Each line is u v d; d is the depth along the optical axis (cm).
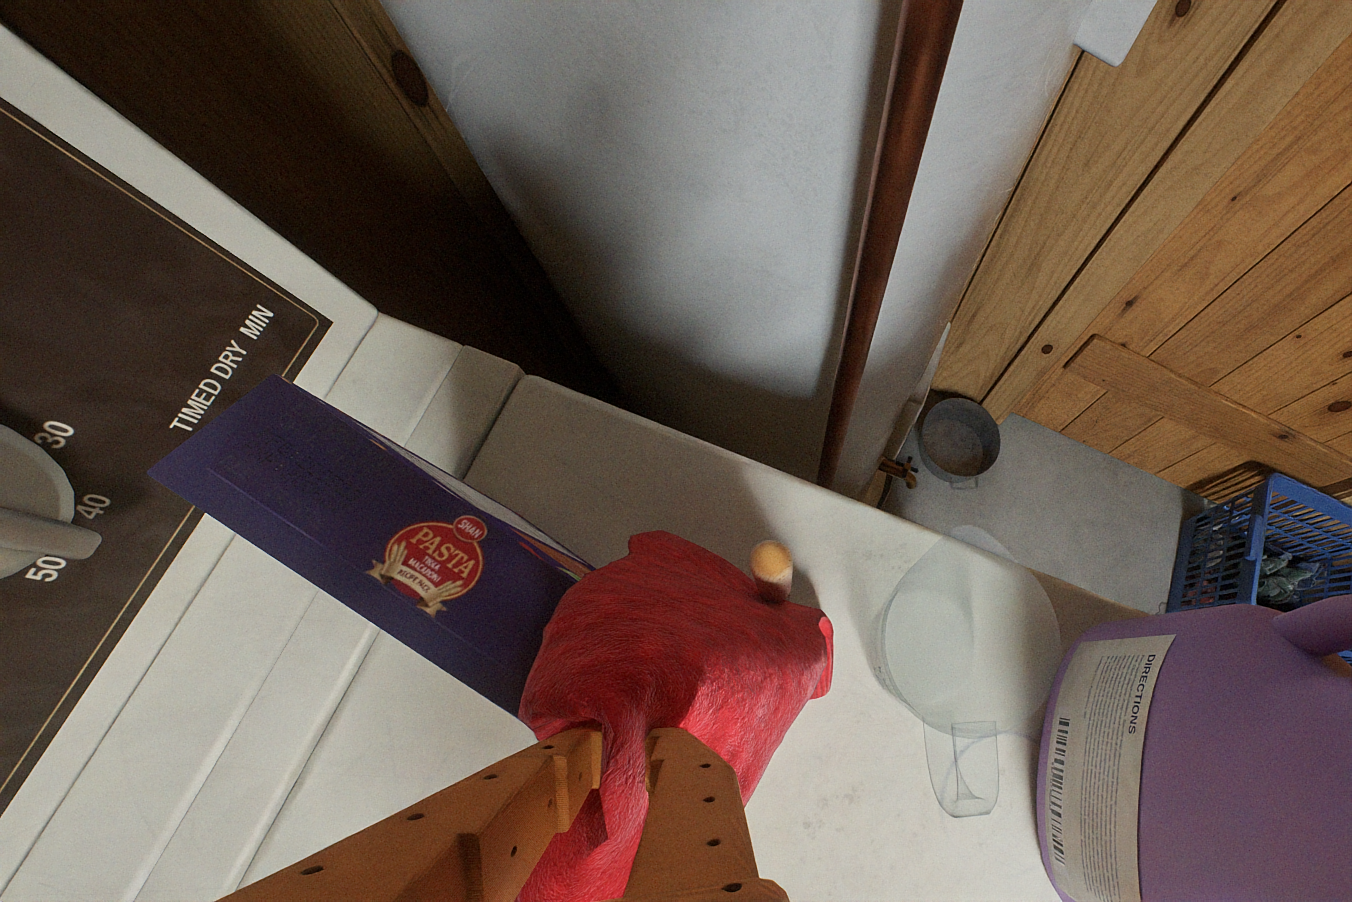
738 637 13.5
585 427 27.3
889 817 27.7
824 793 27.1
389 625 13.1
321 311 23.5
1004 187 39.5
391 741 23.2
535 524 26.0
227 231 20.1
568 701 9.0
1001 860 28.7
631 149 27.4
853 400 44.5
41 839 20.2
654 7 21.2
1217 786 17.8
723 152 27.0
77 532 17.4
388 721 23.3
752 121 25.6
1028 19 25.6
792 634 16.6
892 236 27.3
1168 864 19.2
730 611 15.0
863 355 37.9
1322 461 117.6
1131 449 138.3
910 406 72.6
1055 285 93.8
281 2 37.2
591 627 10.8
